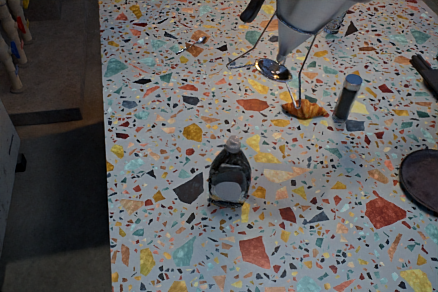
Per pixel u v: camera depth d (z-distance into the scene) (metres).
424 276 0.895
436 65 1.409
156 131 1.152
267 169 1.077
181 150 1.109
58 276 1.673
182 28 1.499
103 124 2.253
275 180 1.054
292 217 0.982
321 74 1.351
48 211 1.874
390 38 1.508
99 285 1.655
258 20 1.554
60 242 1.774
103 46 1.407
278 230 0.957
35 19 2.707
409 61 1.412
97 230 1.820
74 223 1.839
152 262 0.892
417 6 1.670
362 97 1.283
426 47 1.478
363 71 1.371
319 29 0.747
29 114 2.168
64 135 2.188
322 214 0.991
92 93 2.417
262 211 0.990
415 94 1.302
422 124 1.212
